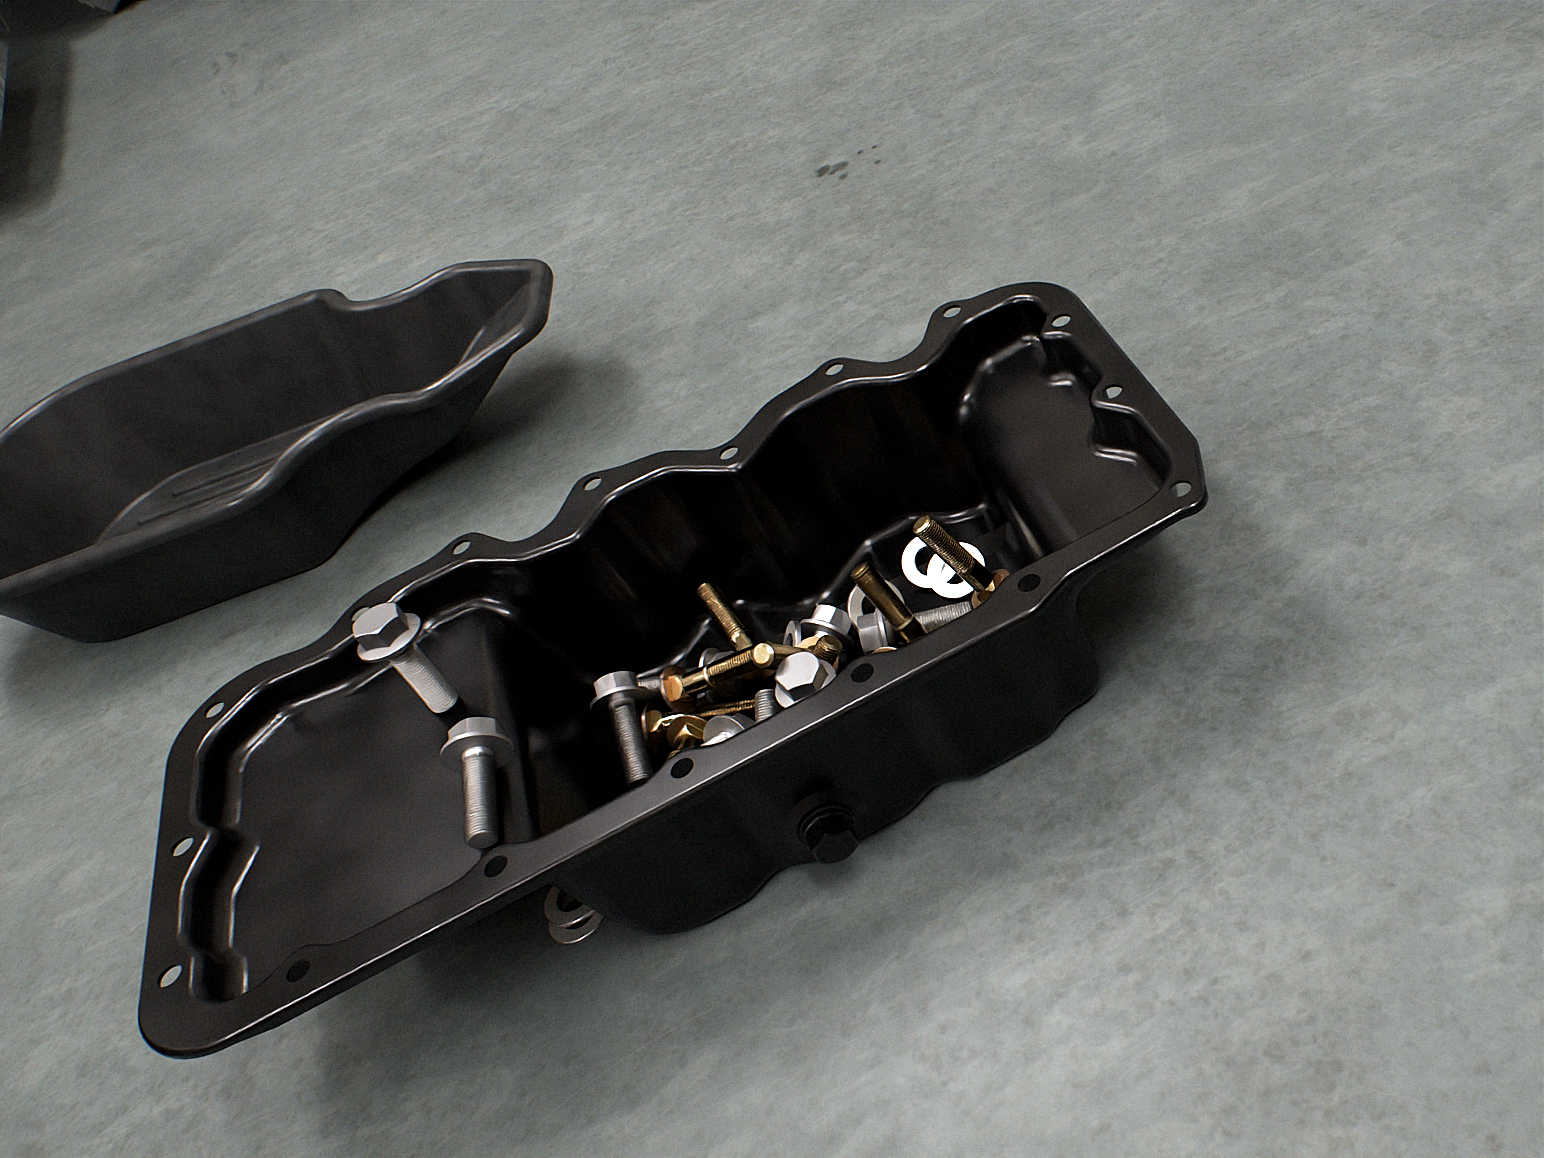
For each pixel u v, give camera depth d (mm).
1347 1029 482
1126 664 619
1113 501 590
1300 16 974
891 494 699
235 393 937
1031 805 582
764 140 1066
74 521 916
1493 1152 443
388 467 845
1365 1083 468
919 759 582
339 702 627
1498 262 738
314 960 503
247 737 618
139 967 655
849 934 563
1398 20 935
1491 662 569
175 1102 596
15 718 817
